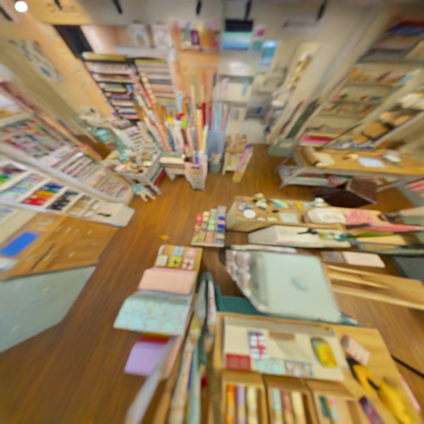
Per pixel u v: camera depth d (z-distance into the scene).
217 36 2.211
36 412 1.028
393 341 1.334
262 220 1.263
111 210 1.817
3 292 0.933
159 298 0.876
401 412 0.563
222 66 2.345
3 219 1.078
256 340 0.720
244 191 2.643
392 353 1.280
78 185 1.538
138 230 2.037
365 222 1.143
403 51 1.703
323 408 0.642
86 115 3.031
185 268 1.162
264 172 3.058
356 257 1.467
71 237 1.353
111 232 1.894
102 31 3.279
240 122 3.344
